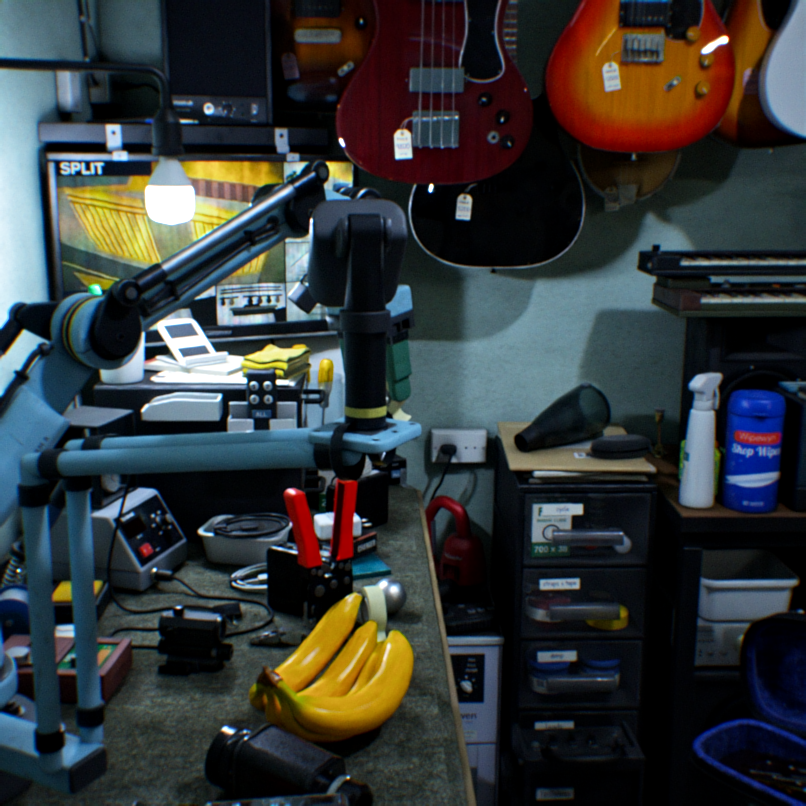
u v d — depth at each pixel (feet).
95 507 4.805
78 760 2.962
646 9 6.367
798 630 5.316
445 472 7.706
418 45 6.113
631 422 8.056
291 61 7.010
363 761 3.510
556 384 7.965
